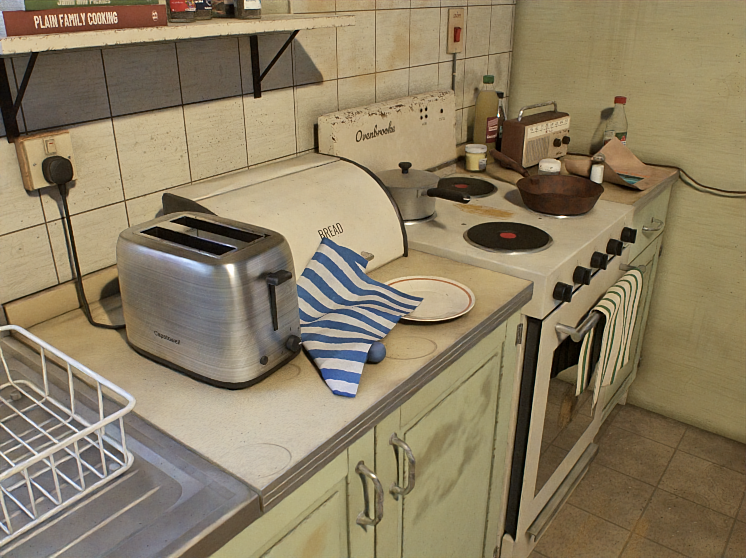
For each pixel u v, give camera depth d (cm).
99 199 114.5
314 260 113.7
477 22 200.3
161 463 78.0
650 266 208.9
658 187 185.4
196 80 124.4
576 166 189.4
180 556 65.4
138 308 95.4
